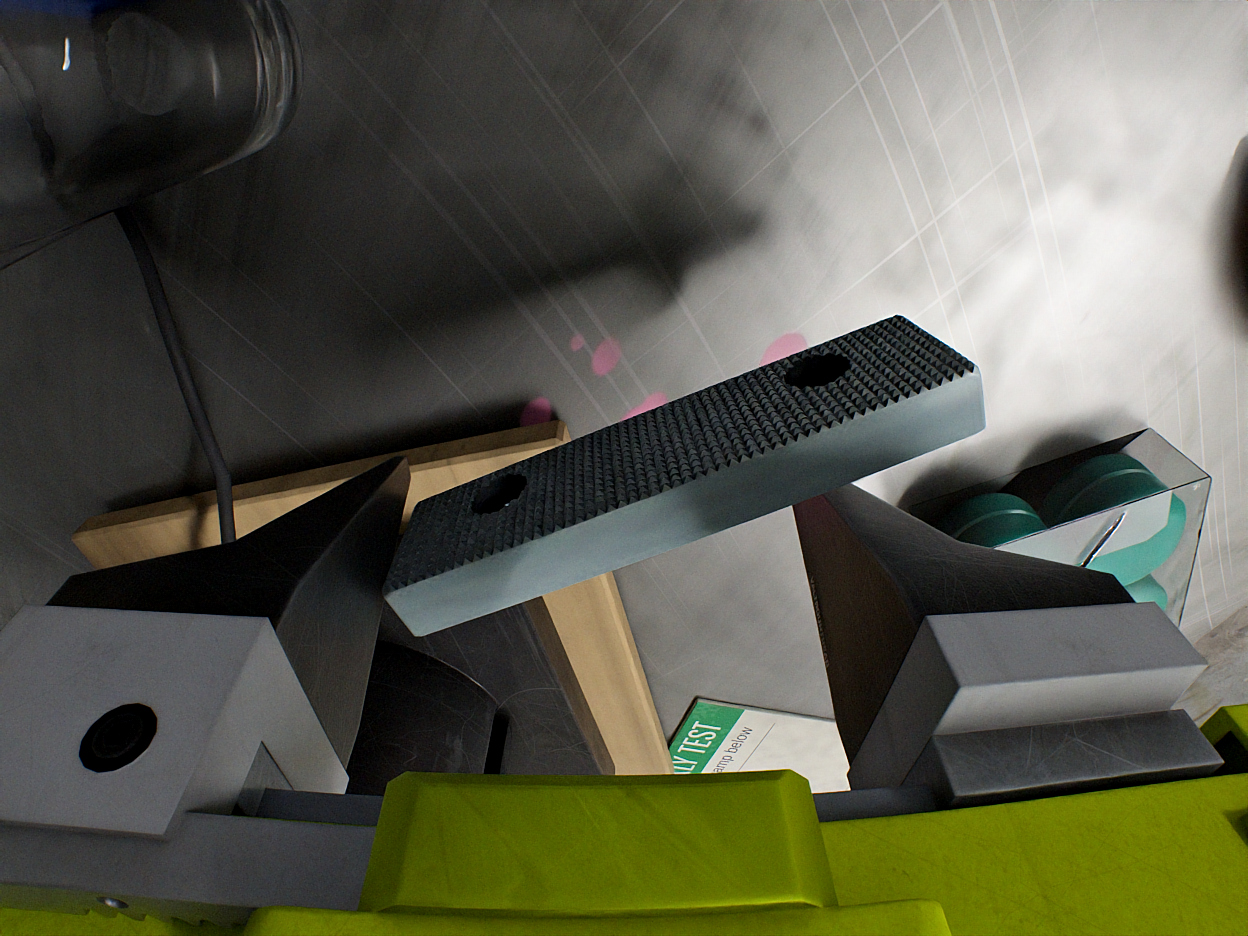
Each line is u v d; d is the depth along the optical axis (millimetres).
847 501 111
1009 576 85
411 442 187
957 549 93
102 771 56
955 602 81
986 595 82
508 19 125
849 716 98
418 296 162
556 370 173
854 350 118
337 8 124
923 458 185
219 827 54
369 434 186
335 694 93
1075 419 176
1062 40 121
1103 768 67
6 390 179
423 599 115
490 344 169
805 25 124
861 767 93
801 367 124
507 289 160
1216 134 129
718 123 137
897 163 139
